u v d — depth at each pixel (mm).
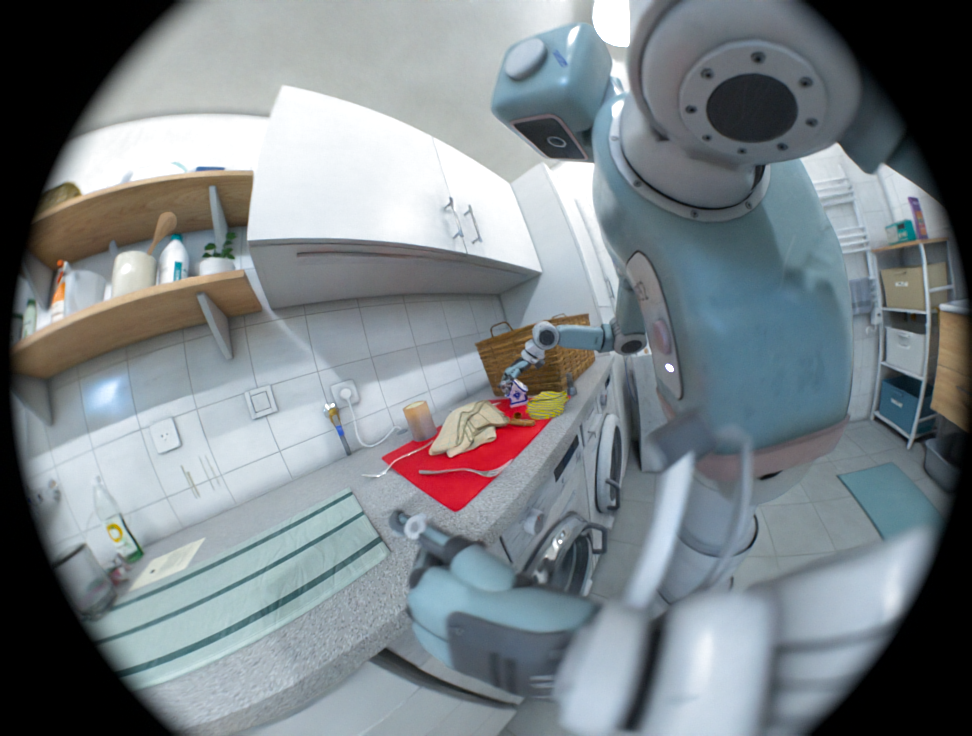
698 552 121
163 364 174
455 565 56
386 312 742
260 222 208
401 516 81
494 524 209
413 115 619
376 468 429
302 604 94
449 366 943
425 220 513
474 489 279
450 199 546
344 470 446
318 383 534
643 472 1100
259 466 357
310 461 474
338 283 504
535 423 458
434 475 345
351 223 353
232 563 110
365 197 375
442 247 552
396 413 725
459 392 966
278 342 448
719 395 81
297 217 262
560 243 957
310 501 305
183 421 210
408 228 468
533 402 568
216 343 303
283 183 226
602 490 612
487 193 790
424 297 884
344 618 92
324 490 349
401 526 76
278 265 300
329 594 114
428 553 70
